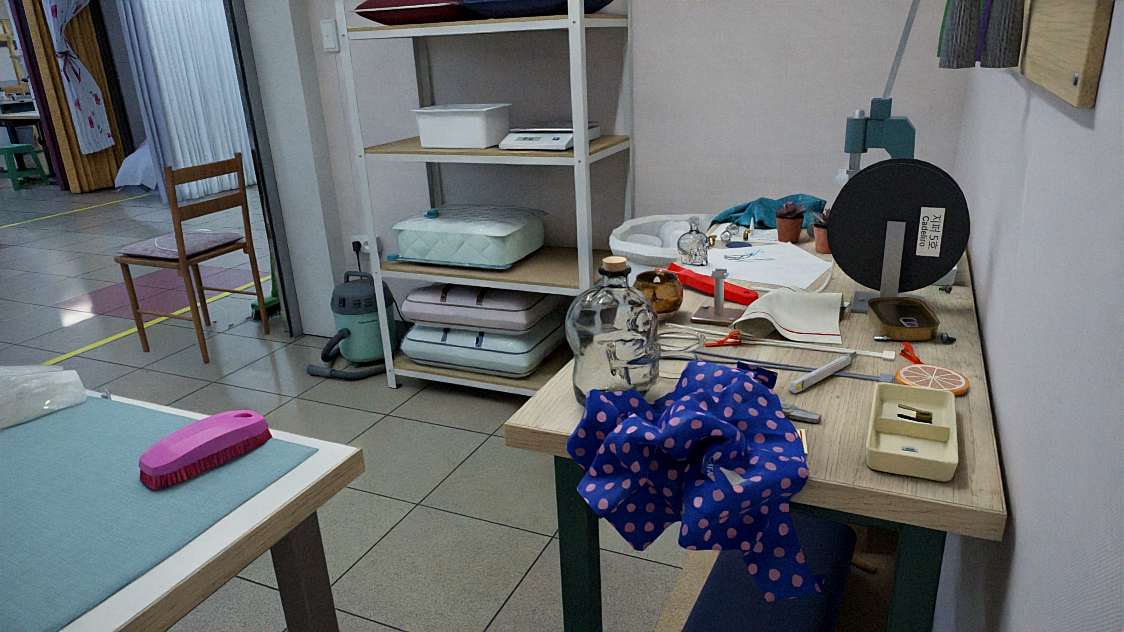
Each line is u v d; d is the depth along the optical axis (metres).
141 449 0.833
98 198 7.424
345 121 3.207
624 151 2.729
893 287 1.103
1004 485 0.755
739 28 2.442
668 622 1.430
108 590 0.614
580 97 2.260
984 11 1.015
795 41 2.388
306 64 3.124
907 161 1.098
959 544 1.080
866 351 0.989
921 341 1.020
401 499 2.251
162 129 6.704
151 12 6.511
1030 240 0.768
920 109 2.308
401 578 1.917
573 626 0.975
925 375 0.904
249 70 3.153
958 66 0.902
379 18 2.508
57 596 0.610
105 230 6.010
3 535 0.692
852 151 1.563
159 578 0.628
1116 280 0.446
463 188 3.077
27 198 7.615
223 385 3.087
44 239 5.804
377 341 3.145
